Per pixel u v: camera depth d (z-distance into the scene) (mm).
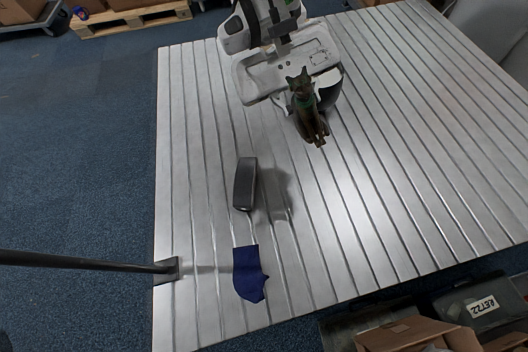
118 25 2416
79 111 1828
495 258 1201
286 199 634
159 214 626
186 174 683
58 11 2352
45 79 2033
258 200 635
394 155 701
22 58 2196
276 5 338
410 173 658
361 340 662
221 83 870
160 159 713
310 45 378
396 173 660
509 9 1119
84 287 1205
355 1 2217
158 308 518
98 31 2335
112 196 1455
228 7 2512
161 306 519
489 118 749
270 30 309
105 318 1133
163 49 987
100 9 2266
